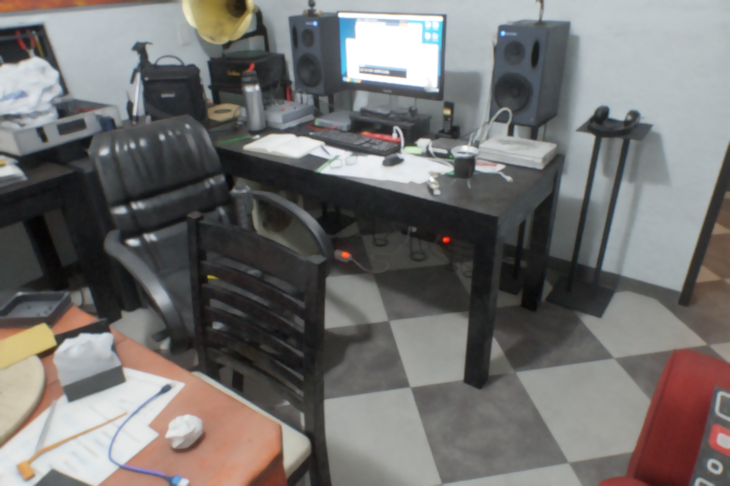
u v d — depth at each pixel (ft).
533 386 6.571
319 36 8.520
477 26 8.065
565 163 8.136
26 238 8.429
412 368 6.918
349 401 6.430
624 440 5.809
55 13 7.922
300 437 4.077
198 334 4.640
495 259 5.641
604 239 7.589
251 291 4.083
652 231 7.786
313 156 7.146
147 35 9.190
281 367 4.104
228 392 4.527
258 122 8.073
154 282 4.952
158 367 3.514
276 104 8.839
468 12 8.058
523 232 8.206
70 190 6.912
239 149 7.503
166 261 6.207
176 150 6.241
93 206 7.265
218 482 2.721
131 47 9.013
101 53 8.629
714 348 7.110
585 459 5.607
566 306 7.978
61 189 6.819
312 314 3.671
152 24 9.212
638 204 7.745
